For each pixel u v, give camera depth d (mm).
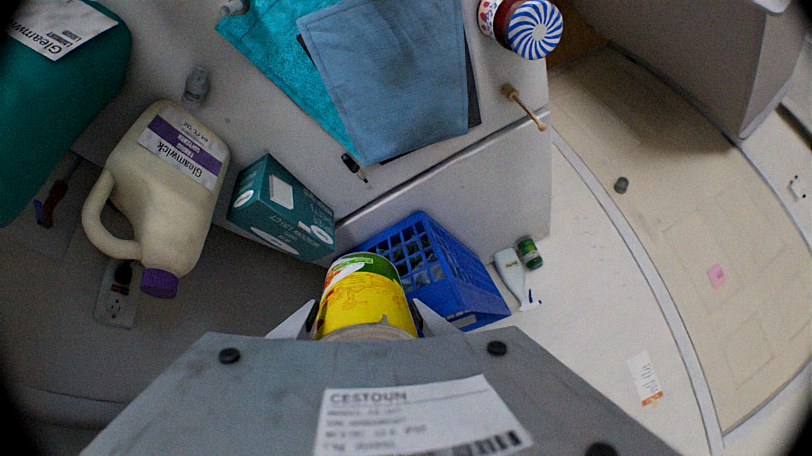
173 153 206
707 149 665
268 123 296
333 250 431
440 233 578
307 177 397
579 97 1143
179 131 219
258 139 311
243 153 320
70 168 190
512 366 56
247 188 306
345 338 130
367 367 56
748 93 278
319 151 361
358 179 433
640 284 699
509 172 519
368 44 242
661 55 618
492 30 217
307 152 356
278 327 107
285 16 193
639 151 868
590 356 701
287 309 608
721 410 321
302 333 111
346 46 238
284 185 349
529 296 830
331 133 335
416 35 245
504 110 374
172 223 190
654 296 648
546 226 846
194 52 186
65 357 125
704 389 394
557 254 926
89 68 92
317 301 149
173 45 168
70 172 190
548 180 585
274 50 219
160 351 280
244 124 284
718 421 310
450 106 340
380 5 208
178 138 216
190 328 355
